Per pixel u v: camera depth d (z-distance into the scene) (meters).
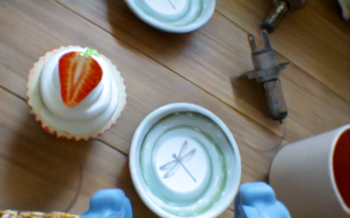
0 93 0.259
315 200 0.268
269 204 0.161
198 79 0.330
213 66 0.340
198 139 0.301
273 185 0.310
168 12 0.326
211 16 0.357
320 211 0.270
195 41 0.341
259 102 0.350
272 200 0.161
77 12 0.302
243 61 0.357
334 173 0.341
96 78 0.211
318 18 0.423
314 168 0.267
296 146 0.305
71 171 0.263
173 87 0.317
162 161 0.284
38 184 0.251
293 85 0.374
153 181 0.275
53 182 0.256
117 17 0.315
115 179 0.274
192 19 0.329
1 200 0.239
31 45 0.278
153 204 0.256
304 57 0.393
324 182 0.256
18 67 0.269
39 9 0.289
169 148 0.289
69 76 0.211
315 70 0.394
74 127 0.228
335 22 0.434
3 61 0.266
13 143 0.252
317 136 0.291
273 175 0.312
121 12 0.318
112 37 0.307
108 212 0.164
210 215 0.270
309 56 0.397
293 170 0.289
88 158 0.270
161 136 0.289
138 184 0.256
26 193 0.246
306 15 0.415
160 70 0.316
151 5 0.321
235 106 0.337
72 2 0.302
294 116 0.362
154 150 0.283
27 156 0.254
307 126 0.366
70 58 0.208
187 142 0.297
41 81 0.220
